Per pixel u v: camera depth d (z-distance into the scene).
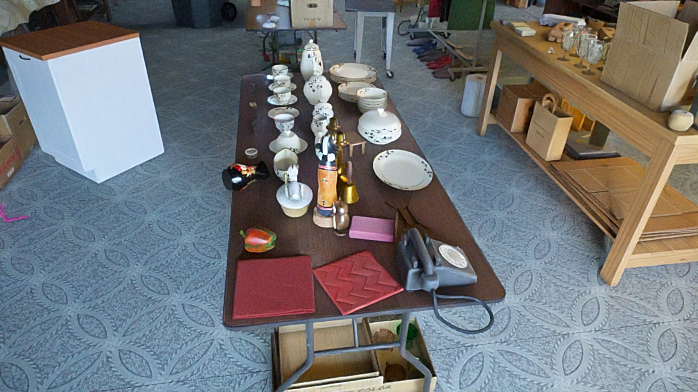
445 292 1.281
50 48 2.615
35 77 2.711
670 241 2.357
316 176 1.765
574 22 3.161
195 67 4.920
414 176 1.769
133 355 1.956
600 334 2.108
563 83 2.624
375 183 1.734
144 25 6.242
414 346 2.024
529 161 3.416
